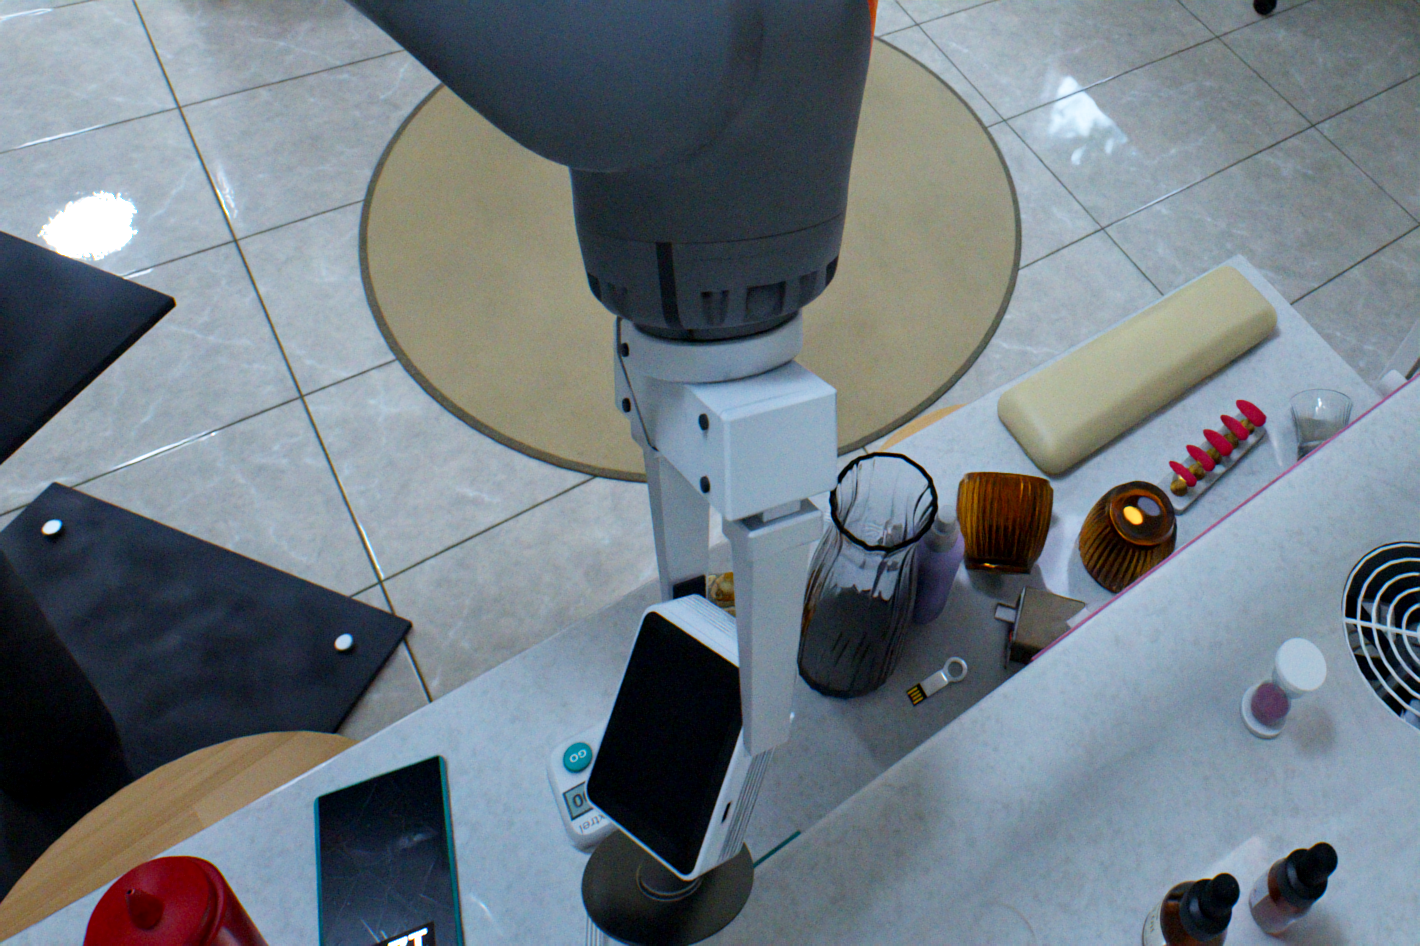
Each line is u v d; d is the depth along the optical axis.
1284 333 1.222
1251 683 0.730
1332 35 2.895
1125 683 0.711
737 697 0.501
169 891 0.575
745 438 0.451
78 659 1.392
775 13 0.422
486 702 0.819
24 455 1.543
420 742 0.793
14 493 1.509
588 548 1.630
